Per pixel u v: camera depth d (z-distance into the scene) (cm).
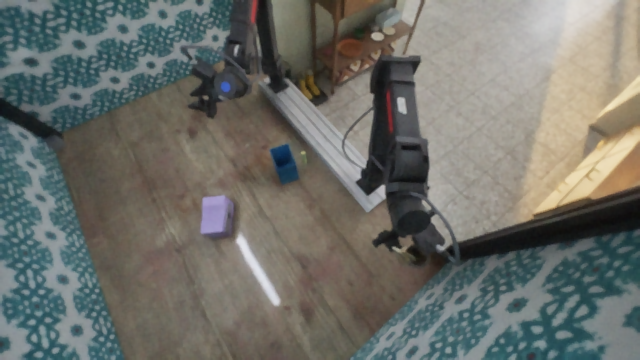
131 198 81.6
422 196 39.2
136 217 78.7
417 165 40.9
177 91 102.9
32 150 78.8
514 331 29.3
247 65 62.3
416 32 251.0
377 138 61.3
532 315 29.5
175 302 68.1
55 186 78.0
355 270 72.5
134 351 63.1
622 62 234.7
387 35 207.7
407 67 47.4
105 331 62.2
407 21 259.0
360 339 64.9
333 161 85.0
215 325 65.8
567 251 35.5
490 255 54.6
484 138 193.0
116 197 81.7
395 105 44.9
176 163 87.7
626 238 29.3
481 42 245.2
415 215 39.5
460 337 36.2
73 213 77.8
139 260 72.9
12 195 62.5
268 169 87.1
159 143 91.3
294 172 80.7
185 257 73.5
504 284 40.0
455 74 224.5
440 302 52.2
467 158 184.7
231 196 82.3
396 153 41.6
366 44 202.2
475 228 160.9
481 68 228.5
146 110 98.2
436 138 192.5
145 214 79.2
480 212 165.9
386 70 49.5
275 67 85.3
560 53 239.4
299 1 160.1
